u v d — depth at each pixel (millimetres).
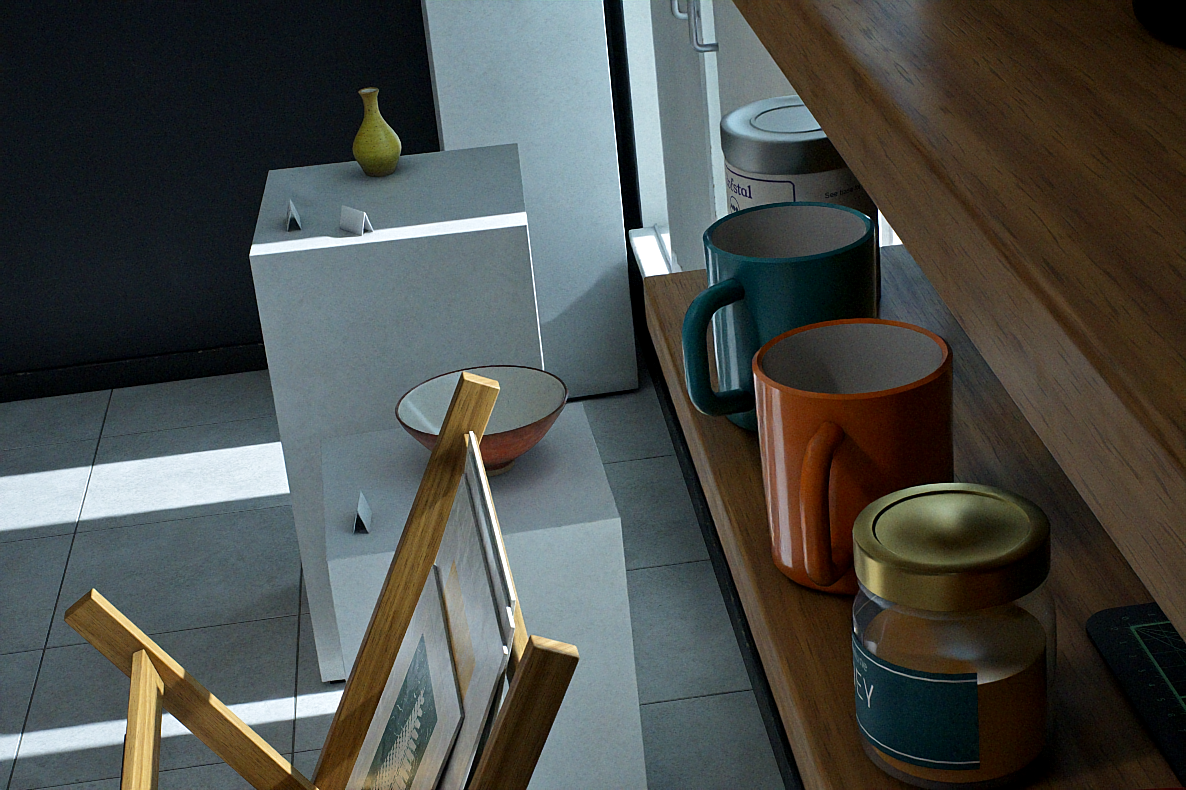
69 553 4076
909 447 816
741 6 689
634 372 4474
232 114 4584
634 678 2863
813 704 778
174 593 3886
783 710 814
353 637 2781
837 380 880
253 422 4552
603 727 2887
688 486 4034
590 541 2773
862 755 745
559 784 2913
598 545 2777
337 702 3490
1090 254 391
